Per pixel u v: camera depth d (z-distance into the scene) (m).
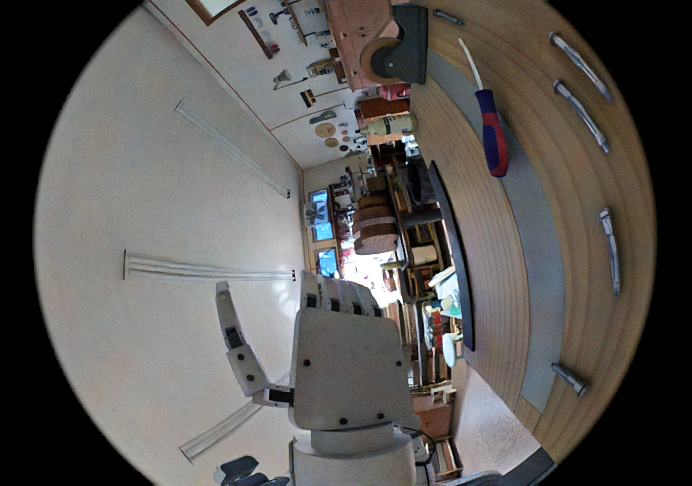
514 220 0.150
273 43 1.088
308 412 0.061
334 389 0.076
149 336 0.559
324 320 0.111
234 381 1.118
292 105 2.156
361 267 3.200
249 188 2.103
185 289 1.006
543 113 0.057
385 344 0.112
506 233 0.170
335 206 3.426
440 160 0.334
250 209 2.083
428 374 2.313
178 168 1.028
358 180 3.552
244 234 1.904
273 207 2.660
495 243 0.200
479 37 0.064
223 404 0.856
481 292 0.252
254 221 2.135
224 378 1.032
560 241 0.079
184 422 0.413
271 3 0.538
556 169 0.069
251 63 1.269
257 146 2.347
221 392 0.917
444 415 1.678
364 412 0.069
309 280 0.159
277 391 0.071
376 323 0.125
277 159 2.976
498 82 0.089
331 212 3.546
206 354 0.981
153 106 0.595
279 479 0.111
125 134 0.422
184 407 0.509
